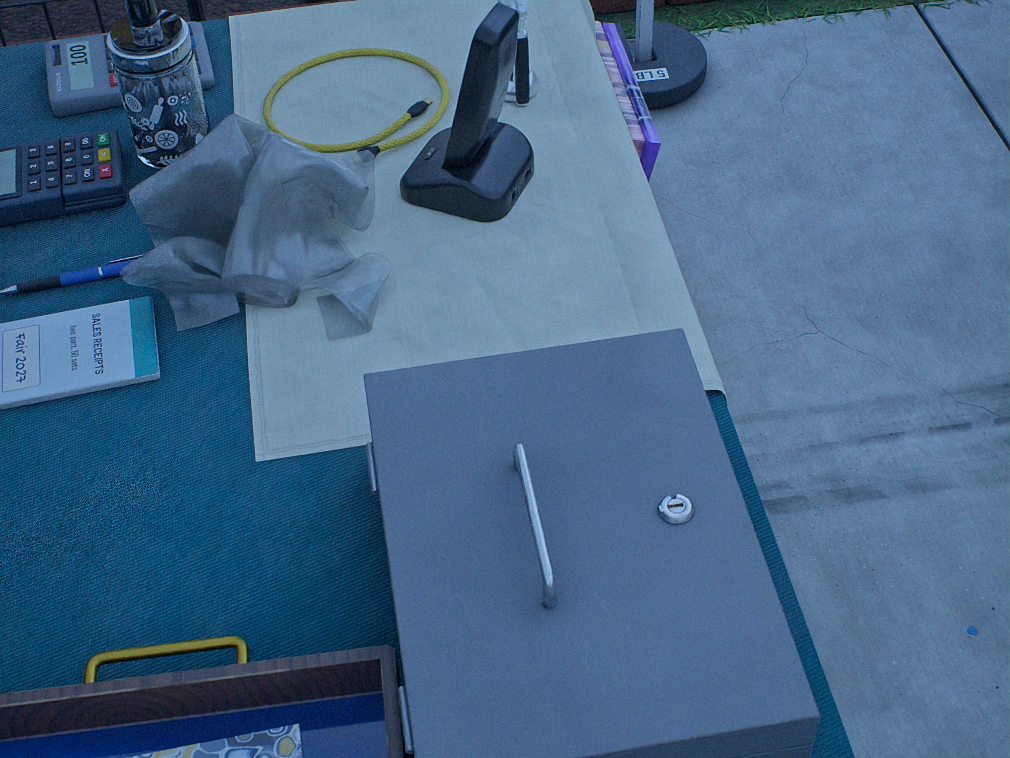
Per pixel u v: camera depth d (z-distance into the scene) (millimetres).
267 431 1004
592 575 803
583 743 732
